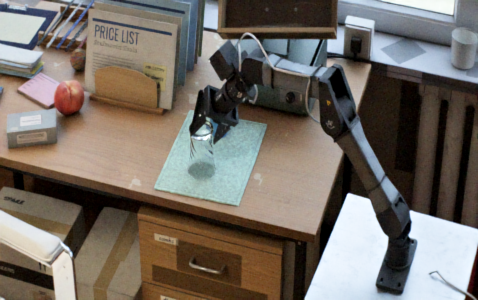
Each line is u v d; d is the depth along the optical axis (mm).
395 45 3431
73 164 2937
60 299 2804
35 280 3534
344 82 2583
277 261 2851
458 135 3445
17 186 3981
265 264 2870
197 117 2814
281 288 2900
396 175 3767
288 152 2985
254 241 2855
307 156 2971
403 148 3708
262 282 2901
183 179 2882
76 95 3076
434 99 3436
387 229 2610
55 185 4128
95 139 3027
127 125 3080
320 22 3037
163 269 2999
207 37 3457
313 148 3000
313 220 2762
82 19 3531
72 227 3583
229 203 2807
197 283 2980
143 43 3103
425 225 2789
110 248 3470
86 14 3528
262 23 3078
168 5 3174
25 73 3260
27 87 3213
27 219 3604
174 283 3009
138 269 3392
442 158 3521
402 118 3657
